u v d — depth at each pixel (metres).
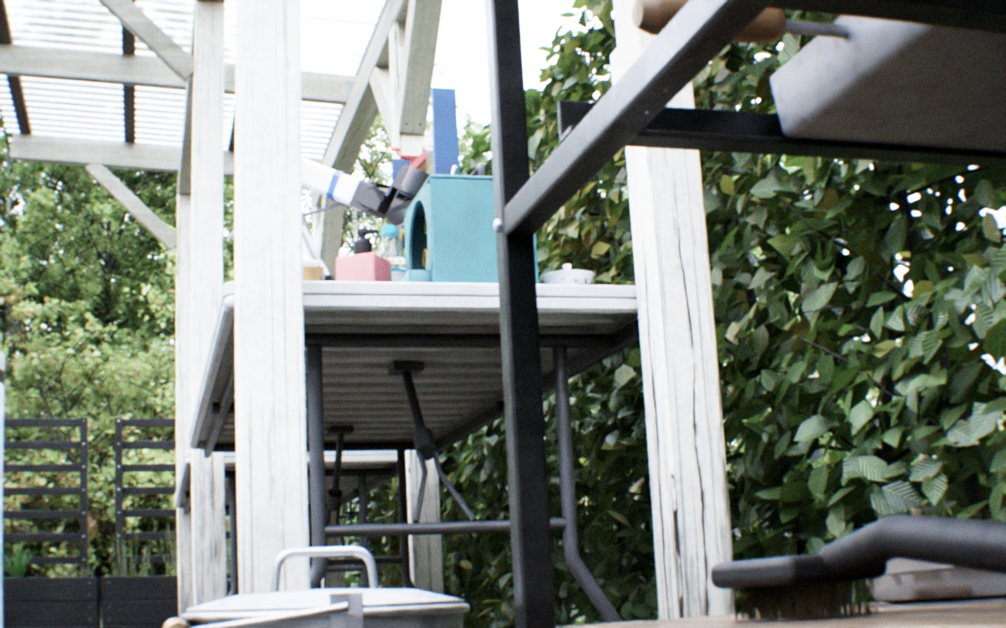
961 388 1.715
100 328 17.657
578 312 2.162
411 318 2.183
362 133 5.371
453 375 2.777
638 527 2.760
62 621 6.348
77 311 19.940
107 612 6.416
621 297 2.178
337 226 6.043
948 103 0.846
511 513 0.979
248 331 1.897
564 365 2.292
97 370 17.328
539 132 3.297
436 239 2.214
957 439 1.624
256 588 1.816
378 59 4.646
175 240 6.103
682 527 2.000
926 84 0.811
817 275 2.022
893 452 2.470
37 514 6.832
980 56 0.768
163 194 22.321
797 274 2.088
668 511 2.025
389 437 3.662
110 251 21.517
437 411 3.227
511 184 1.020
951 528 0.608
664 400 2.049
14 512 6.802
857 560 0.681
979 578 0.798
